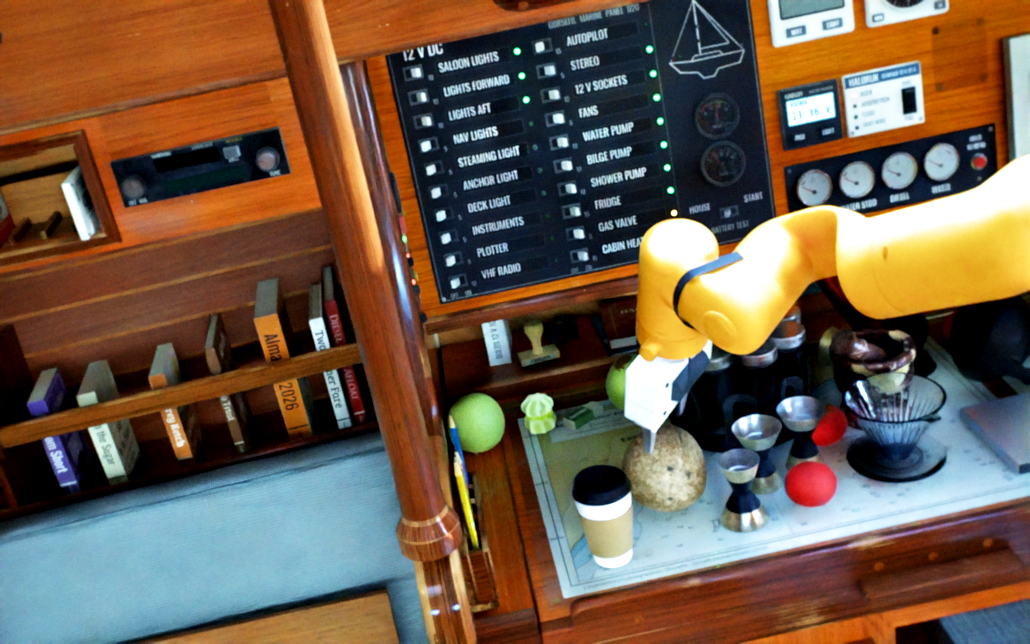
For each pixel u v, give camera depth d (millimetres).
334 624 1587
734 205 1563
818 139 1539
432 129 1501
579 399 1673
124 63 1170
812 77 1523
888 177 1567
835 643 1305
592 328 1875
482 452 1590
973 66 1535
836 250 964
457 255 1553
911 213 912
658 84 1506
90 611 1596
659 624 1243
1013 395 1477
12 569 1571
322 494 1602
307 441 1698
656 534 1352
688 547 1319
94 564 1581
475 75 1485
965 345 1499
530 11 1210
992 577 1223
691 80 1508
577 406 1655
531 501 1461
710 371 1420
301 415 1737
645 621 1239
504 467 1545
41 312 1812
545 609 1267
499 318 1578
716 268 1075
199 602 1610
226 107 1216
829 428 1417
